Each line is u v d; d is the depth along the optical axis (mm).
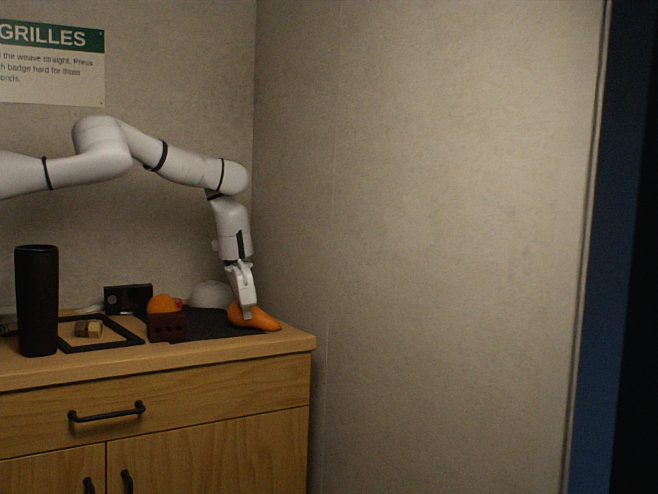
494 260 1352
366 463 1710
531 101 1265
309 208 1860
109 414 1454
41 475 1443
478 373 1399
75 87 1815
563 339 1215
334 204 1768
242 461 1673
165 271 2008
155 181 1958
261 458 1698
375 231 1641
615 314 1240
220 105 2022
